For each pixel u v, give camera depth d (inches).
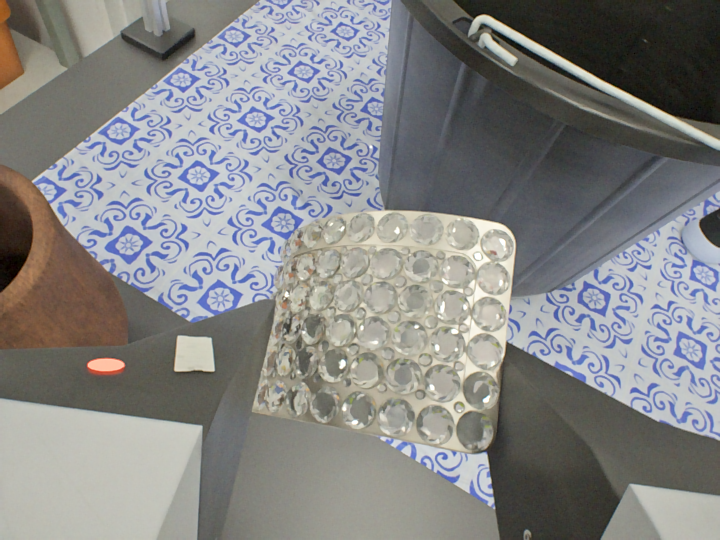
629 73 19.45
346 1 27.85
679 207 12.98
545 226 13.88
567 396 3.26
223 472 2.92
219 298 17.89
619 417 3.04
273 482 15.19
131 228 18.79
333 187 21.16
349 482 15.50
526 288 17.73
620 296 20.49
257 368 3.89
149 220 19.07
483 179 13.37
